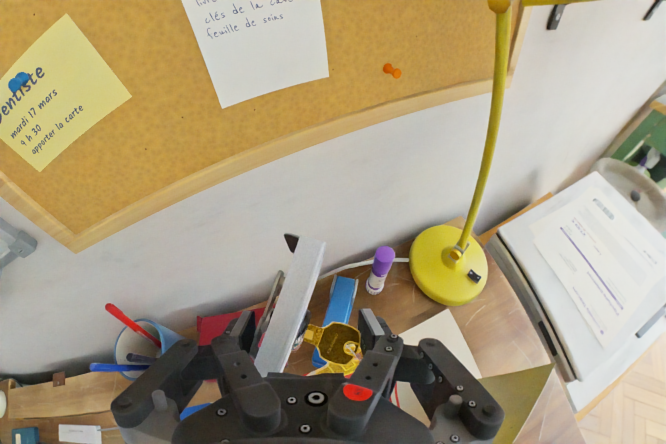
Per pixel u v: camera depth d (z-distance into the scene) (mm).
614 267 169
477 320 262
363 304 334
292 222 285
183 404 109
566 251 225
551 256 236
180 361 110
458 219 338
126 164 167
